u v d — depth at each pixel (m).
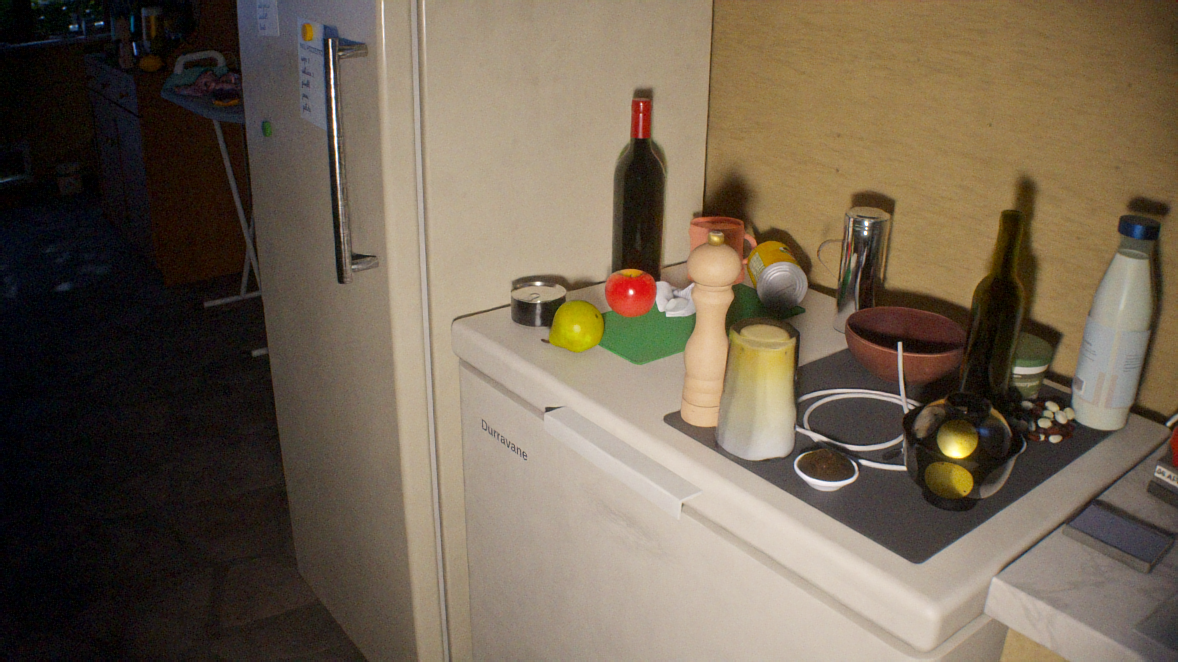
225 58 3.820
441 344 1.439
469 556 1.525
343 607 1.899
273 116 1.608
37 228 4.804
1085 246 1.244
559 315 1.260
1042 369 1.125
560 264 1.529
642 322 1.380
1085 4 1.161
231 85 3.334
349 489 1.696
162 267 3.926
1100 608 0.735
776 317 1.402
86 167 5.813
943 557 0.860
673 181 1.619
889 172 1.484
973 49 1.314
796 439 1.063
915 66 1.401
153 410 2.929
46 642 1.909
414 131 1.306
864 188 1.532
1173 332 1.164
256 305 3.777
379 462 1.545
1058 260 1.282
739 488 0.977
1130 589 0.756
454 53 1.300
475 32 1.309
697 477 1.013
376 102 1.273
